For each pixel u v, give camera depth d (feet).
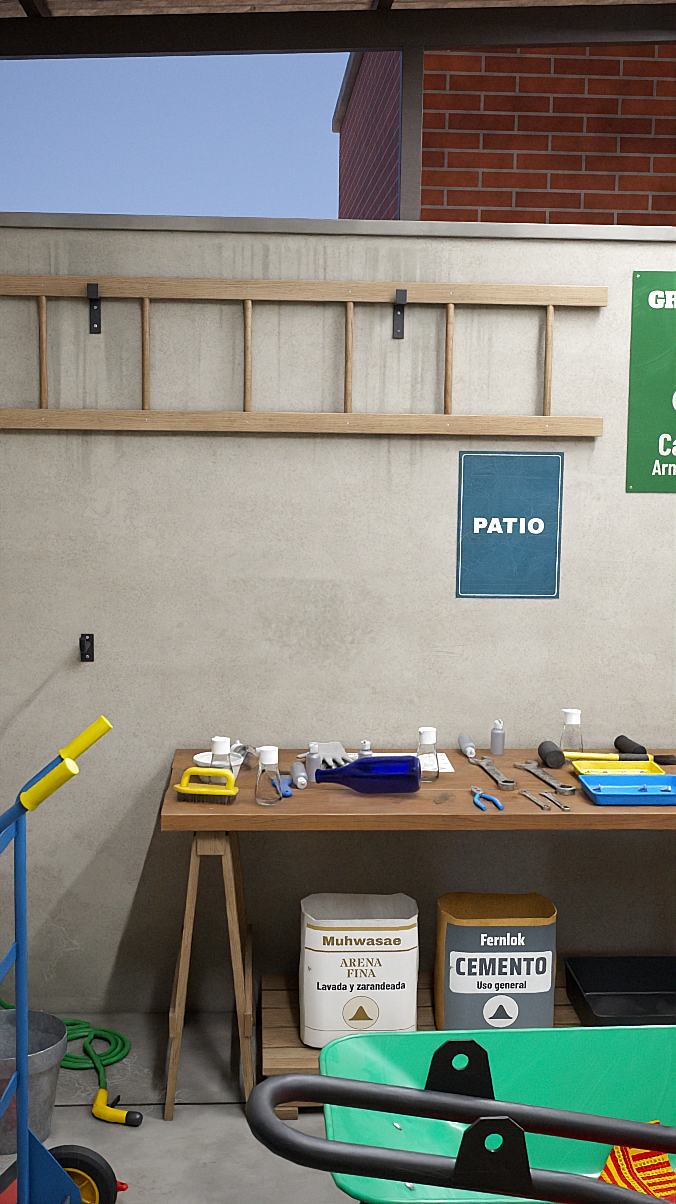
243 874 13.898
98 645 13.519
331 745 13.420
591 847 14.065
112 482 13.323
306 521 13.476
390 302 13.135
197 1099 12.271
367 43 13.073
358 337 13.276
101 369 13.180
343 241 13.152
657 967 13.455
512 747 13.884
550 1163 8.900
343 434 13.387
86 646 13.246
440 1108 5.596
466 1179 5.071
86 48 12.938
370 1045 9.077
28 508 13.310
